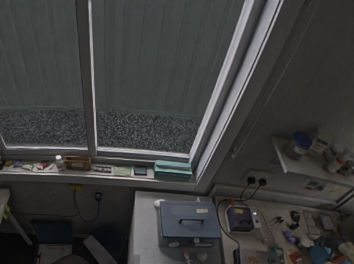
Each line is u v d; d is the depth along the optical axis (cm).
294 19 46.0
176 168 123.6
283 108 77.9
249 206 131.9
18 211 170.5
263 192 127.2
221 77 82.6
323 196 124.5
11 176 129.5
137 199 130.9
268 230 125.3
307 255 119.1
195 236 106.1
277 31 51.1
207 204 114.0
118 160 128.7
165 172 123.1
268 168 110.7
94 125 108.1
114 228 178.3
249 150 101.7
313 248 115.4
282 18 47.0
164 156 128.4
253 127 89.4
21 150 124.9
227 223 124.6
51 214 172.2
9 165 129.3
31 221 177.8
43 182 136.7
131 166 130.5
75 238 205.1
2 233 205.0
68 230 187.0
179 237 106.2
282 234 124.6
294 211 130.2
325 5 39.2
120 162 130.1
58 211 167.5
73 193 145.8
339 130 79.8
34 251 198.6
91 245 131.4
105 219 174.5
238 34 64.3
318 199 126.3
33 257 196.3
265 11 51.0
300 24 47.7
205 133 106.2
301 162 85.3
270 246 120.9
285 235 124.4
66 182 133.0
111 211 163.4
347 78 58.0
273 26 50.1
